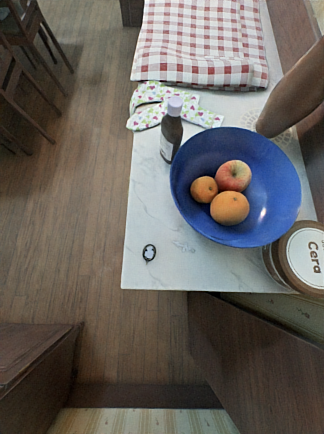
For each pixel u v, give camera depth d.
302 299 0.450
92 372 1.013
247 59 0.485
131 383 1.004
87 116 1.531
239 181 0.309
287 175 0.312
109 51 1.770
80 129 1.490
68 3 1.968
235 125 0.436
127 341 1.062
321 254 0.299
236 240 0.302
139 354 1.045
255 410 0.518
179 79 0.449
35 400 0.623
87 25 1.872
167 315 1.109
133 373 1.017
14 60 1.082
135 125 0.417
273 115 0.358
